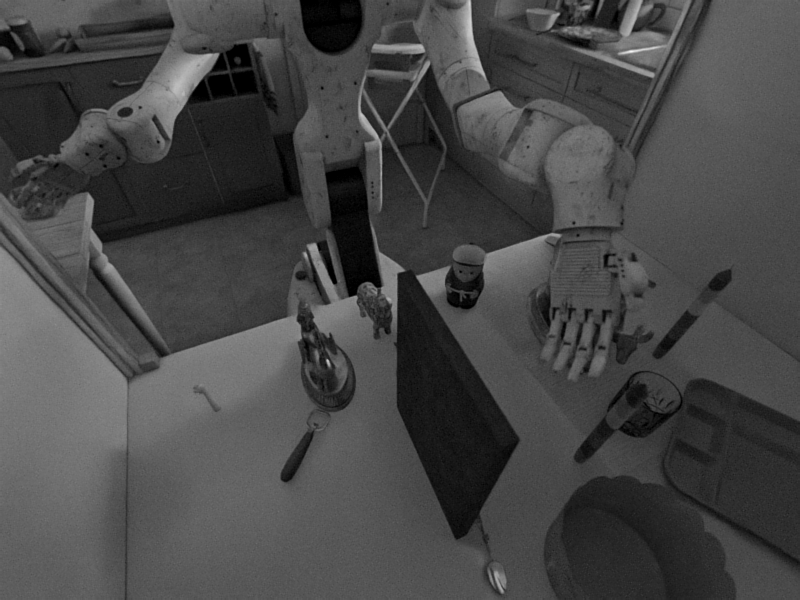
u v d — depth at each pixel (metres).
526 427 0.702
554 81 1.768
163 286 1.970
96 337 0.684
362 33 0.762
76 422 0.560
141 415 0.723
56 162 0.798
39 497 0.444
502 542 0.579
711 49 0.768
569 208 0.447
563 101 1.757
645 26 1.838
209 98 1.963
